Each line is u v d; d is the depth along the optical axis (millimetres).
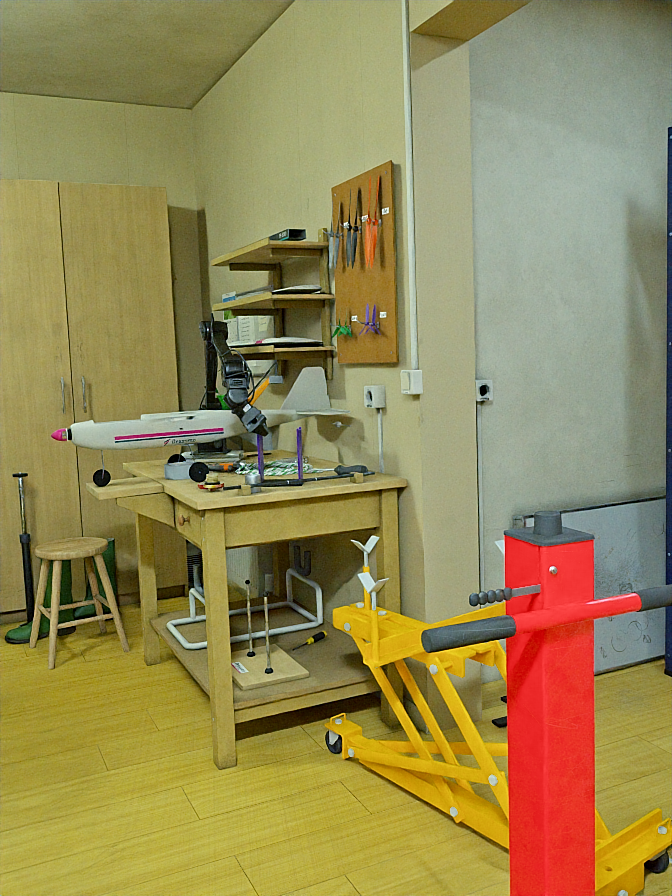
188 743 2599
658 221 3166
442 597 2583
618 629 3058
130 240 3933
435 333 2498
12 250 3715
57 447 3861
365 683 2630
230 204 3924
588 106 2983
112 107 4205
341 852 2000
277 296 2821
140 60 3636
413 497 2573
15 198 3703
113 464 3981
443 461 2545
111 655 3410
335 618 2346
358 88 2691
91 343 3895
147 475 2871
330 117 2892
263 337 3632
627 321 3139
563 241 2983
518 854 868
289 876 1915
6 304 3723
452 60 2449
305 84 3058
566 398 3045
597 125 3007
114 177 4236
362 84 2665
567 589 806
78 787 2354
